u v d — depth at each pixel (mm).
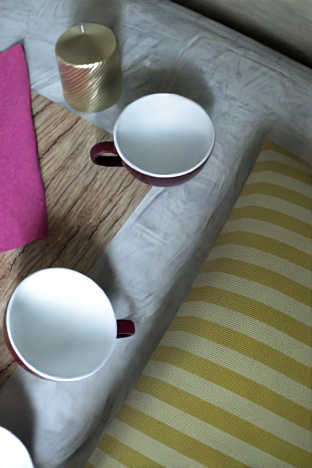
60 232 554
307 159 590
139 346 514
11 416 486
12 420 485
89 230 555
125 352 511
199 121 562
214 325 438
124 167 546
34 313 500
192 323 451
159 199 571
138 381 465
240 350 419
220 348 425
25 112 600
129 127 569
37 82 629
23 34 660
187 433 401
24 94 612
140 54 642
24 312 494
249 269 456
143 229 558
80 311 512
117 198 569
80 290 501
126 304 529
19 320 489
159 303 529
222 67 631
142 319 523
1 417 485
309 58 724
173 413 413
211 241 554
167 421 411
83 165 583
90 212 563
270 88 619
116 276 539
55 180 576
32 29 663
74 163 584
